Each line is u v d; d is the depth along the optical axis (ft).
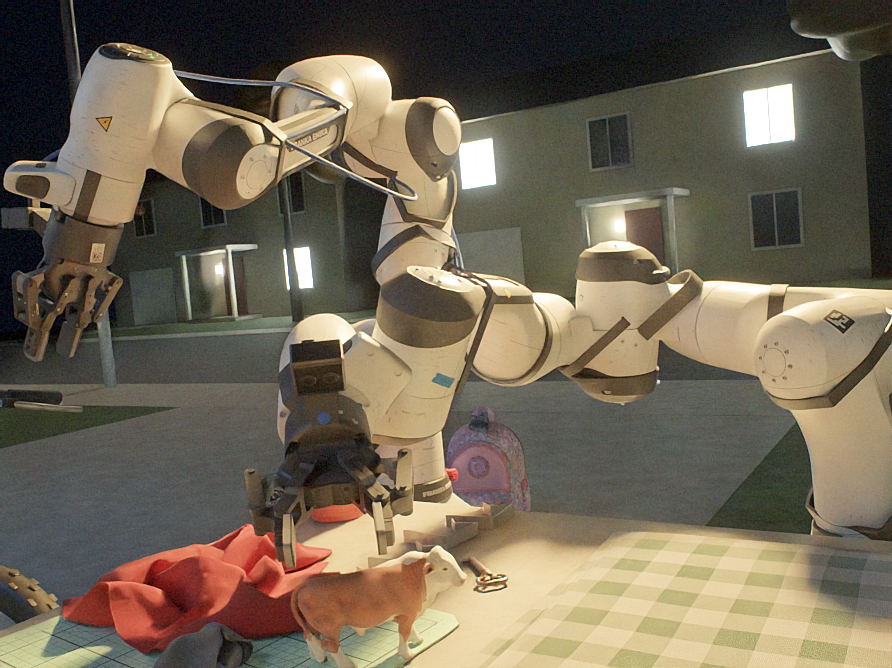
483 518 3.124
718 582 2.386
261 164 2.990
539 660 2.008
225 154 2.887
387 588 2.062
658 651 2.006
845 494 2.840
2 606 4.026
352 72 3.703
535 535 2.995
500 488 10.605
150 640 2.338
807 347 2.661
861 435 2.751
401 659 2.098
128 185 2.889
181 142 2.942
